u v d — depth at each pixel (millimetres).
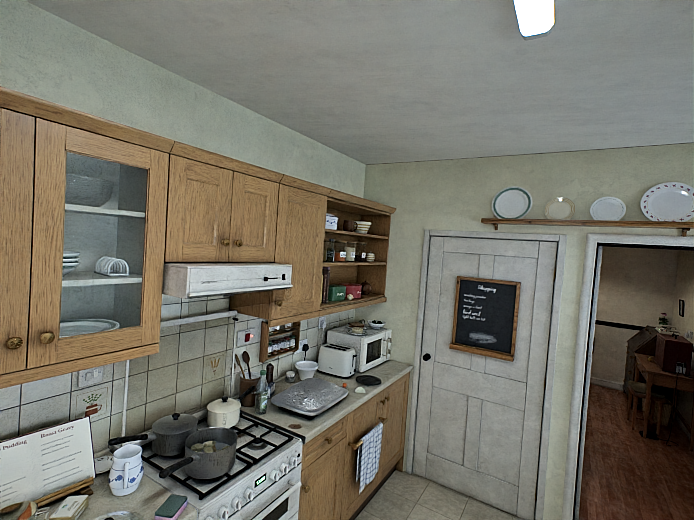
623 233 2377
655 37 1228
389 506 2708
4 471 1233
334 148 2856
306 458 1896
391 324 3206
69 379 1464
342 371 2644
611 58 1362
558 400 2560
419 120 2114
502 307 2737
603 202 2425
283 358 2562
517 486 2705
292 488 1687
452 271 2945
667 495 3131
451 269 2949
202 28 1344
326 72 1606
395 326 3187
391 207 3060
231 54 1514
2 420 1306
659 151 2291
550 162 2586
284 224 1981
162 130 1706
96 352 1241
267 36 1361
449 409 2958
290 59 1517
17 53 1269
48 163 1090
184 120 1795
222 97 1970
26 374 1091
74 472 1359
